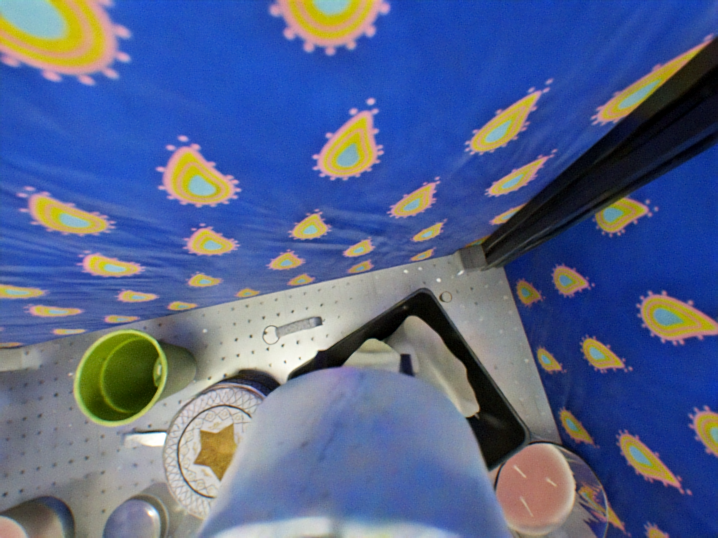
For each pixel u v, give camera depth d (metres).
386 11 0.110
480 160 0.227
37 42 0.097
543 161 0.250
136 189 0.176
